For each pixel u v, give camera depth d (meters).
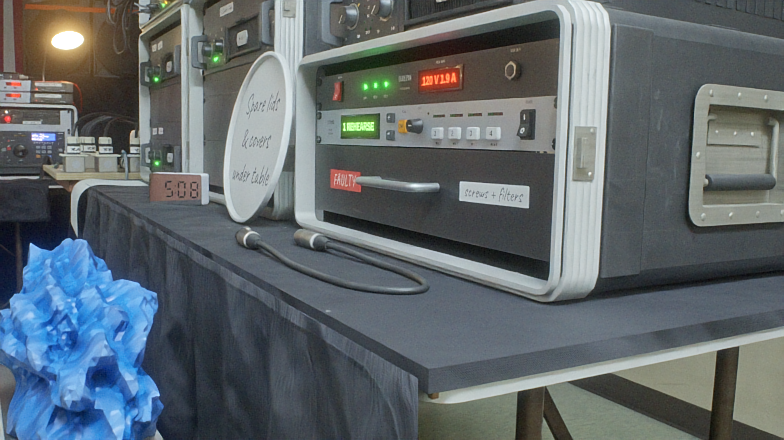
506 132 0.609
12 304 0.661
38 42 4.005
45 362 0.620
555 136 0.556
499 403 2.549
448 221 0.692
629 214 0.550
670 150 0.573
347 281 0.589
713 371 2.215
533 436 0.665
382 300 0.548
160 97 1.847
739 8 0.666
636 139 0.545
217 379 0.771
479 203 0.646
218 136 1.382
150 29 1.817
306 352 0.526
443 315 0.505
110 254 1.335
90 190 1.689
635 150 0.546
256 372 0.650
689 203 0.583
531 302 0.553
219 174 1.386
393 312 0.510
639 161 0.549
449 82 0.678
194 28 1.458
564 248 0.525
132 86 4.069
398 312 0.511
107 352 0.588
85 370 0.596
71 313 0.660
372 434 0.430
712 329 0.504
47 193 2.772
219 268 0.722
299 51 1.031
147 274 1.111
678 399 2.333
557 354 0.430
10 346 0.666
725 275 0.642
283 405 0.554
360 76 0.843
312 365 0.521
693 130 0.577
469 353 0.414
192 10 1.452
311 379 0.524
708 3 0.641
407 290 0.567
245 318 0.653
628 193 0.547
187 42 1.508
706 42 0.581
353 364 0.455
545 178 0.568
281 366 0.559
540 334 0.459
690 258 0.600
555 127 0.556
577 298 0.570
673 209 0.582
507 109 0.606
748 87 0.615
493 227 0.630
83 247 0.725
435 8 0.738
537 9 0.532
